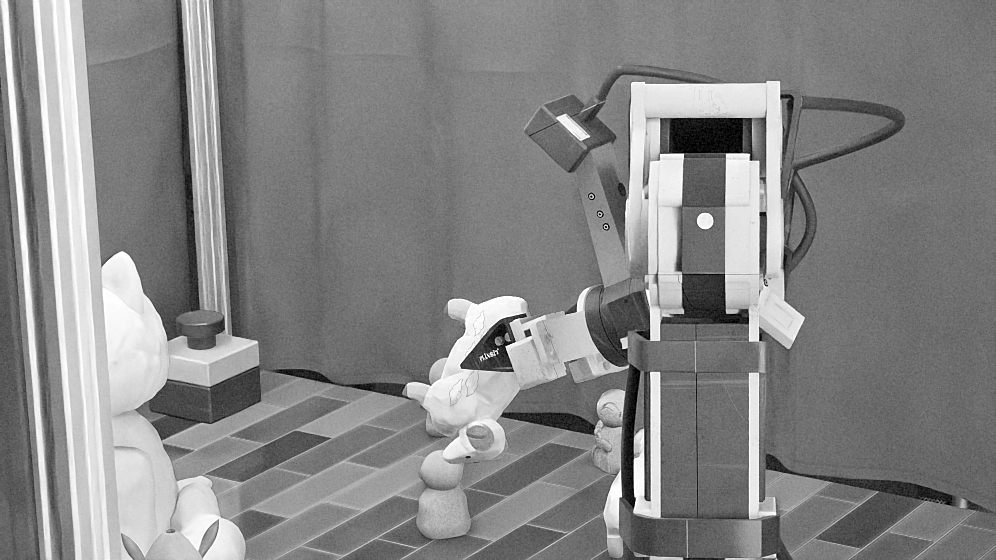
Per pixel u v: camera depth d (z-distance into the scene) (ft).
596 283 6.794
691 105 4.468
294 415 7.057
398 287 7.209
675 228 4.296
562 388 6.998
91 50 6.978
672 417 4.416
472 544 6.134
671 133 4.668
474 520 6.281
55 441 2.547
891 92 6.189
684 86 4.480
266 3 7.145
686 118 4.605
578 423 9.686
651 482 4.430
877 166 6.245
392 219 7.157
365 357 7.281
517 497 6.421
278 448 6.808
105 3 6.986
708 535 4.375
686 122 4.628
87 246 2.519
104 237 7.116
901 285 6.319
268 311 7.395
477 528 6.231
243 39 7.199
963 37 6.046
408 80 7.012
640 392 6.799
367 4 6.994
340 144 7.105
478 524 6.255
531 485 6.498
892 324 6.353
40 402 2.553
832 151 5.134
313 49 7.120
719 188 4.310
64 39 2.461
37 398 2.550
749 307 4.384
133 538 5.748
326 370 7.360
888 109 4.770
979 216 6.112
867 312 6.353
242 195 7.400
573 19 6.670
